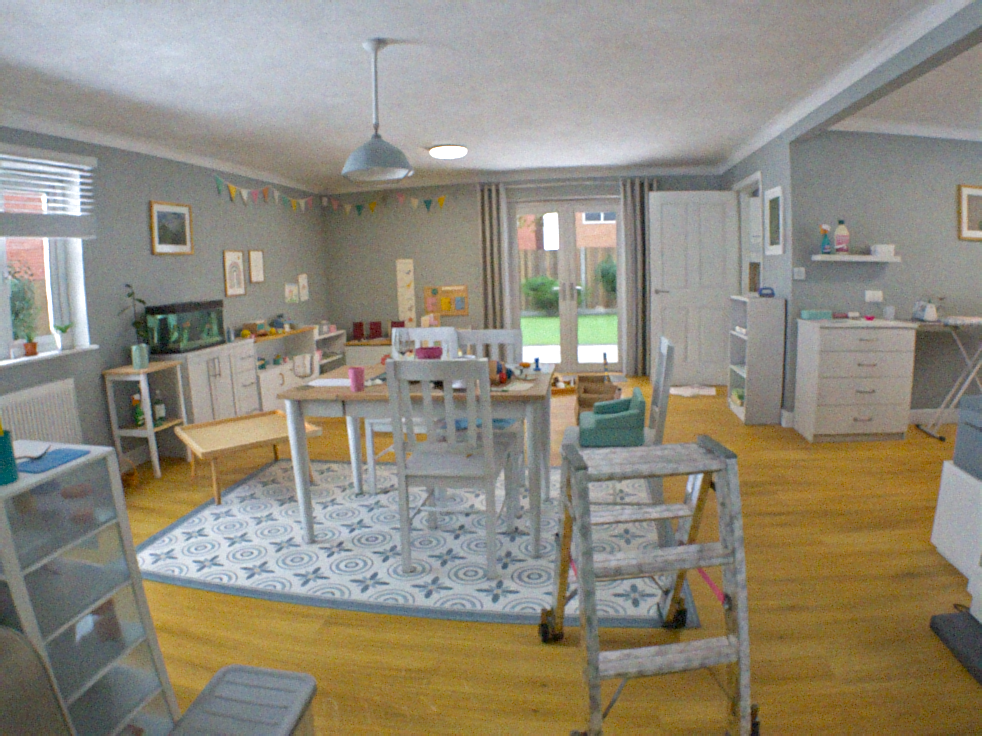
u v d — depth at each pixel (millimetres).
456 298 7085
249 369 4832
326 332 6698
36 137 2927
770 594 2107
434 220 7002
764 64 2925
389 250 7152
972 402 2019
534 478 2495
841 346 3783
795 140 3966
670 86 3447
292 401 2616
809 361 4008
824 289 4178
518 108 3988
